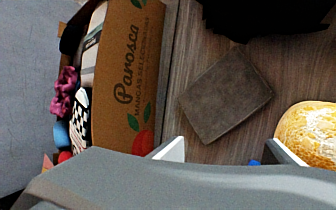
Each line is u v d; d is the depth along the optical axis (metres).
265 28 0.184
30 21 0.955
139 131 0.316
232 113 0.238
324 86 0.166
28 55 0.963
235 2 0.203
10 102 0.927
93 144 0.233
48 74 1.088
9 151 0.960
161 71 0.342
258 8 0.181
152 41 0.318
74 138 0.291
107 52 0.238
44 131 1.108
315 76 0.171
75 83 0.352
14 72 0.923
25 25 0.940
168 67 0.330
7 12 0.893
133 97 0.296
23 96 0.969
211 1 0.243
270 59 0.210
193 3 0.293
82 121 0.260
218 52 0.266
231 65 0.238
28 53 0.961
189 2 0.299
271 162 0.067
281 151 0.062
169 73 0.333
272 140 0.082
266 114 0.217
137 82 0.300
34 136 1.049
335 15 0.164
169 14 0.331
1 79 0.891
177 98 0.300
